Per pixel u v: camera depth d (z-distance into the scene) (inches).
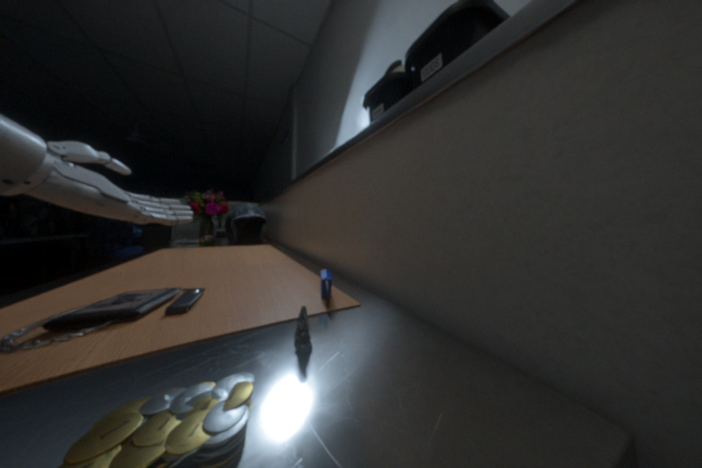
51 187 9.73
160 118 140.22
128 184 388.53
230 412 5.92
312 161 78.17
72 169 11.01
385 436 5.91
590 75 7.60
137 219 12.47
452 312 11.55
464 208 11.12
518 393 7.59
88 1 70.51
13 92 123.97
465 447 5.75
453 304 11.51
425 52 16.15
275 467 5.22
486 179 10.23
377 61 43.31
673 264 6.19
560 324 7.94
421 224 13.60
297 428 6.08
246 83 101.33
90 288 18.28
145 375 8.24
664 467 6.44
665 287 6.28
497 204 9.77
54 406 7.23
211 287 18.15
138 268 25.44
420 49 16.52
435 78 12.71
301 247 37.50
